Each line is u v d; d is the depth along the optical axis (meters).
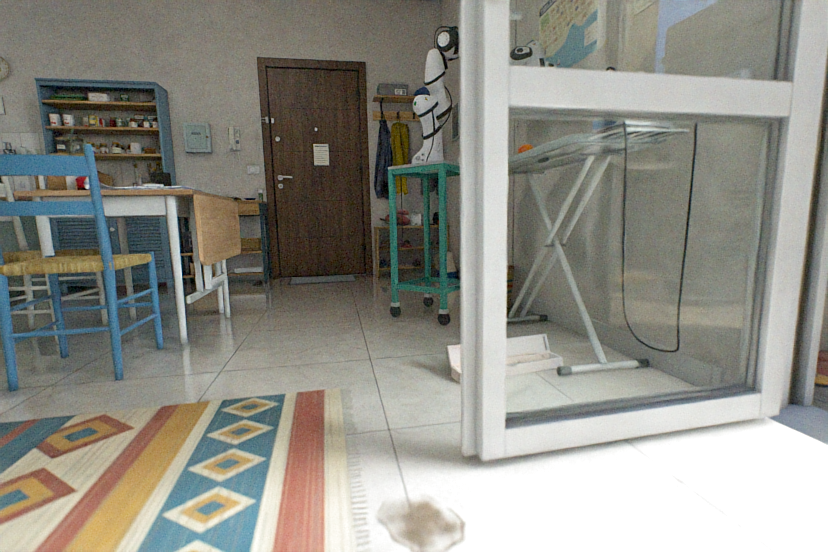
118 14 3.717
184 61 3.862
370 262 4.425
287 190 4.185
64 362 1.784
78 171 1.425
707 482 0.893
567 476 0.925
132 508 0.847
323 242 4.320
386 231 4.425
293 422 1.195
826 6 1.049
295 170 4.173
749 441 1.048
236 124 4.016
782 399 1.199
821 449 1.006
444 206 2.162
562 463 0.974
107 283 1.526
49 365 1.749
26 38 3.617
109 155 3.630
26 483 0.938
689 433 1.093
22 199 3.303
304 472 0.955
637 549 0.719
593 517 0.797
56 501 0.874
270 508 0.838
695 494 0.856
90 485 0.926
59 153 3.560
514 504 0.839
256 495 0.879
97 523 0.807
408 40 4.201
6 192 2.263
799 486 0.873
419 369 1.603
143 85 3.601
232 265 4.186
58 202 1.427
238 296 3.293
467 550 0.725
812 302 1.183
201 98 3.930
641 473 0.929
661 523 0.778
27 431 1.178
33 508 0.854
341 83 4.140
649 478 0.911
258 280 4.179
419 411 1.253
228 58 3.926
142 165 3.896
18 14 3.583
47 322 2.543
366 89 4.180
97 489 0.911
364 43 4.128
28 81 3.662
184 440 1.109
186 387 1.479
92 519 0.818
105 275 1.523
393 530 0.776
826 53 1.068
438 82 2.260
